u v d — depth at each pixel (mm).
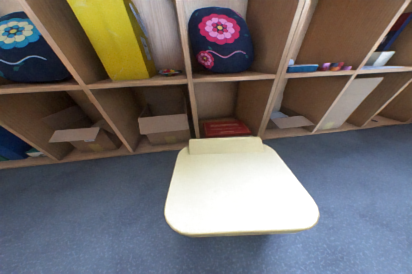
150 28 555
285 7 371
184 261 289
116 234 339
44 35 302
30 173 539
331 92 588
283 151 612
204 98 821
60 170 549
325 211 372
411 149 596
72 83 420
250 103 677
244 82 702
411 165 512
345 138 690
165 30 567
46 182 495
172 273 273
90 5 321
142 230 345
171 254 300
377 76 656
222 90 802
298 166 526
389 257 284
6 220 378
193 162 319
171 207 223
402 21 522
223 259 290
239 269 275
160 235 334
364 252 293
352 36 485
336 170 502
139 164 566
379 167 508
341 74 494
